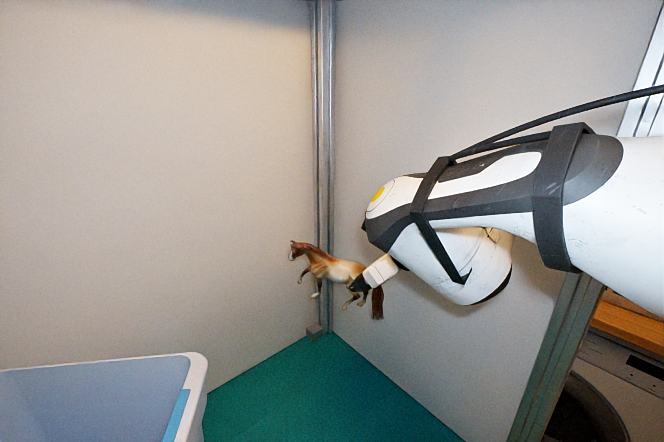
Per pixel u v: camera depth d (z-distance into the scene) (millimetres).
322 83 686
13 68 411
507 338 546
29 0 403
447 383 680
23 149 441
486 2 442
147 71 507
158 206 580
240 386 808
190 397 408
